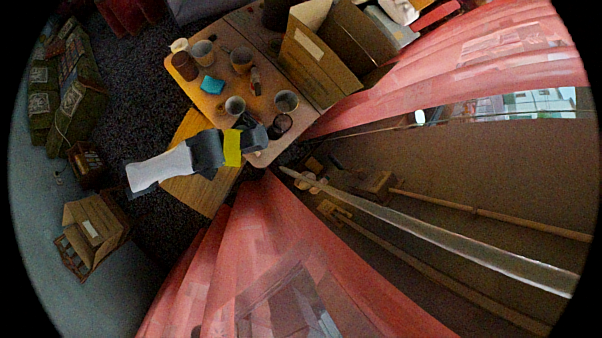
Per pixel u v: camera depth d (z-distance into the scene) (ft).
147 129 3.570
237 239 1.311
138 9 1.849
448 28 2.006
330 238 0.755
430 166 1.291
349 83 1.609
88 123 2.137
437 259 0.701
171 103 3.764
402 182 1.437
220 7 2.820
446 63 1.181
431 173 1.229
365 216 1.500
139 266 2.868
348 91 1.758
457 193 0.887
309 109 2.517
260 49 2.197
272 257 1.143
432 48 1.733
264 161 2.383
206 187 2.272
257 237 1.405
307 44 1.513
